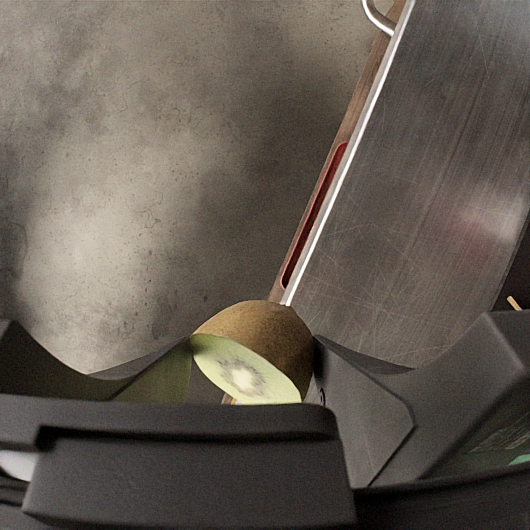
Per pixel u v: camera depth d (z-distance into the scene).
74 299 1.127
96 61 0.974
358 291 0.213
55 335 1.160
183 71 0.963
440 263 0.206
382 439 0.075
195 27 0.936
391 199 0.201
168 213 1.046
